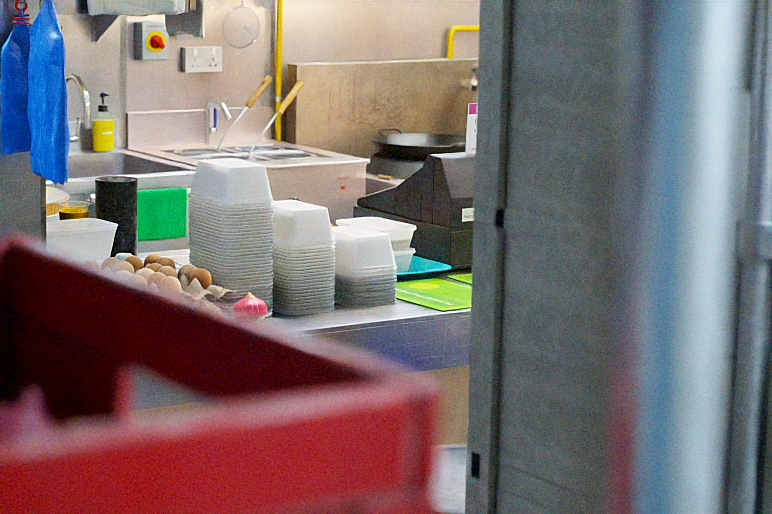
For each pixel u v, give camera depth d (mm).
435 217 4612
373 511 679
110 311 876
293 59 7164
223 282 3984
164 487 630
